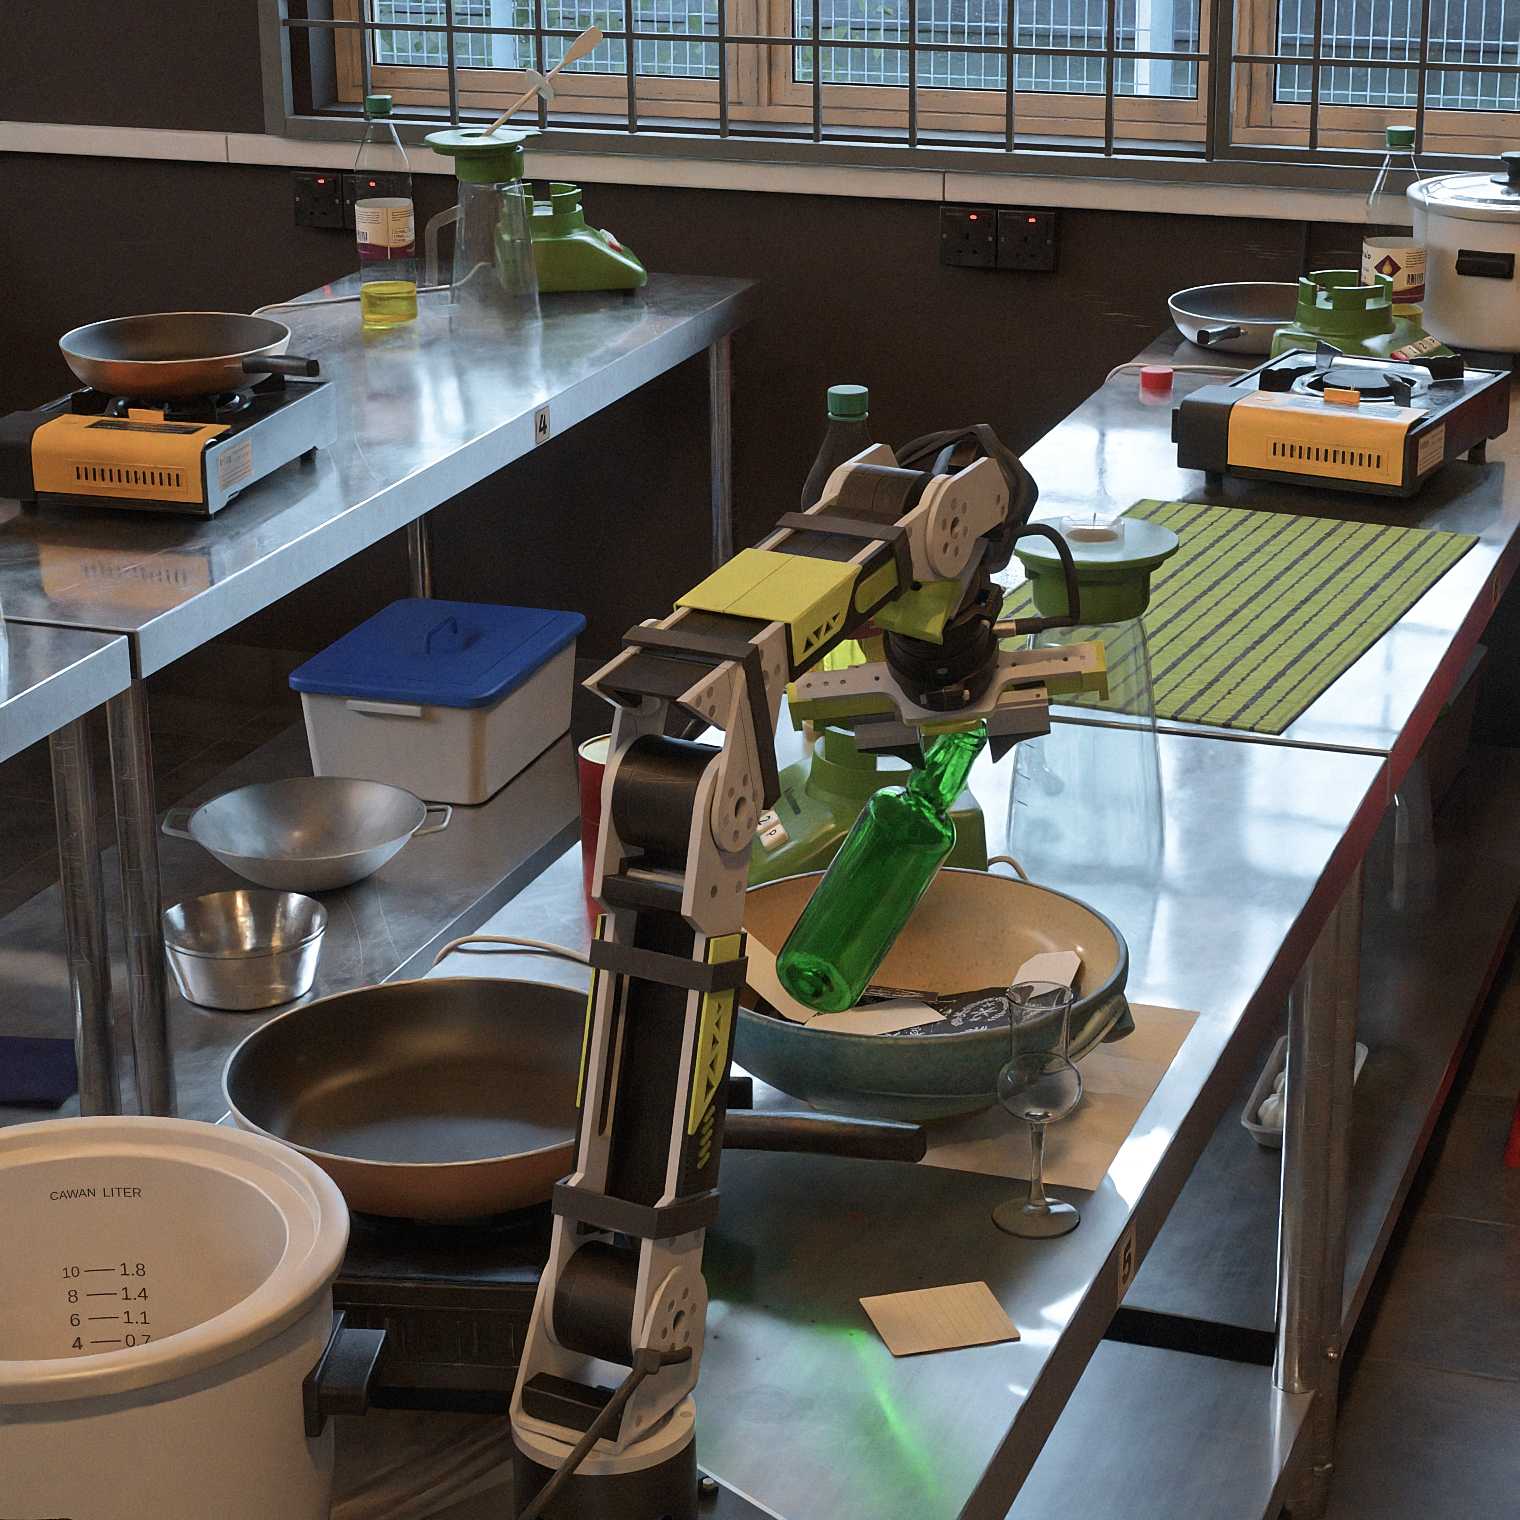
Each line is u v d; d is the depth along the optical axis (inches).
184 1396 61.92
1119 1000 87.04
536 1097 79.88
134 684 133.23
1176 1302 127.84
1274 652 126.13
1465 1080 164.55
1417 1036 150.52
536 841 174.66
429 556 203.98
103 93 210.81
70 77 211.26
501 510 210.48
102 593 135.42
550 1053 81.36
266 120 205.39
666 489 206.10
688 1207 66.33
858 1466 72.83
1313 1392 121.50
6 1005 155.46
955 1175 85.88
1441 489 148.24
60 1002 155.72
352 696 179.16
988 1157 86.76
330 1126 78.51
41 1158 69.36
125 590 135.79
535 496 209.35
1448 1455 132.14
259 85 206.91
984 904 94.52
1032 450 155.49
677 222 200.28
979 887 94.54
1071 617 75.81
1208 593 133.38
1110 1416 120.06
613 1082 67.91
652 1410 66.38
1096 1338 81.40
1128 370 170.55
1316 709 120.20
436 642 185.00
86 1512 61.90
